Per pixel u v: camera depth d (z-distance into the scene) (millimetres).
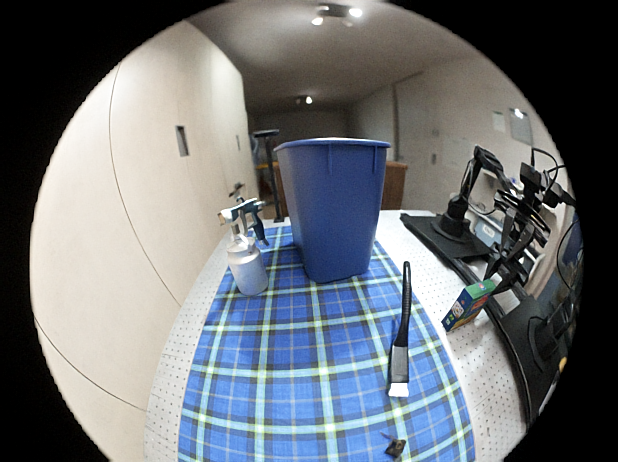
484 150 263
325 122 4277
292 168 318
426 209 1997
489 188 858
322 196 332
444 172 1438
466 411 148
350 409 234
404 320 299
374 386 263
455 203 516
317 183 314
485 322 296
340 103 3239
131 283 334
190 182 664
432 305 391
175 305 538
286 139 4593
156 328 410
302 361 326
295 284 515
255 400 258
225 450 162
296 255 637
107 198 220
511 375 137
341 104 3331
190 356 330
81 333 112
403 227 765
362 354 323
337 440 187
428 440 138
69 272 104
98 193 181
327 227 381
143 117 243
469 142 861
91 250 183
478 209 1056
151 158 372
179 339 368
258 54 808
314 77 1667
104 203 213
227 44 453
